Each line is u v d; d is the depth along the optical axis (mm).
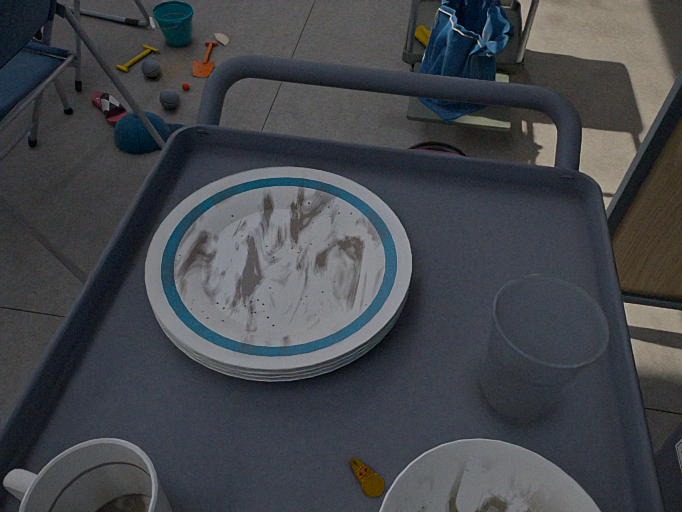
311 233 553
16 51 1501
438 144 2090
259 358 448
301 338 466
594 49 2551
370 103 2256
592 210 591
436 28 1813
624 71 2440
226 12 2690
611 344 495
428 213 606
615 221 1304
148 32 2555
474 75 1852
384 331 478
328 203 570
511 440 447
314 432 447
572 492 352
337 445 441
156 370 478
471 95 640
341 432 447
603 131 2171
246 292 506
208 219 551
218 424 449
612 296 507
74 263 1556
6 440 415
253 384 472
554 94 630
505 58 2167
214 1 2755
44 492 344
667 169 1193
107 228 1791
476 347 500
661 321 1615
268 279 515
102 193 1891
